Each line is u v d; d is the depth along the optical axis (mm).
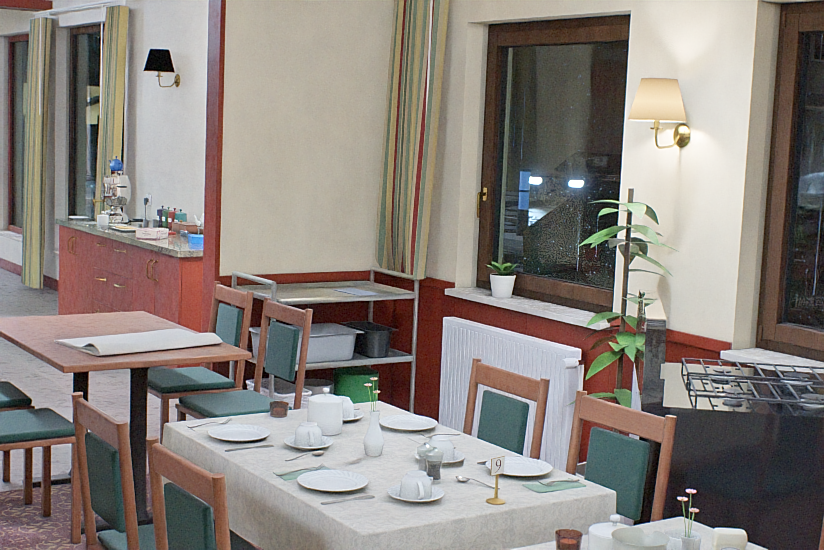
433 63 6380
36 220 11852
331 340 6364
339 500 3220
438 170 6684
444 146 6631
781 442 3784
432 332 6780
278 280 6645
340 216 6825
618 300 5559
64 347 5182
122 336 5420
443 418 6518
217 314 6475
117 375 8295
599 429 3912
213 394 5675
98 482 3559
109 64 10208
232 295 6115
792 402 3828
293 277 6693
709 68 5071
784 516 3807
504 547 3225
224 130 6386
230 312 6111
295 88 6579
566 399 5699
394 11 6667
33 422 5031
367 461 3620
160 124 9820
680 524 3151
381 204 6798
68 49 11939
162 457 3137
